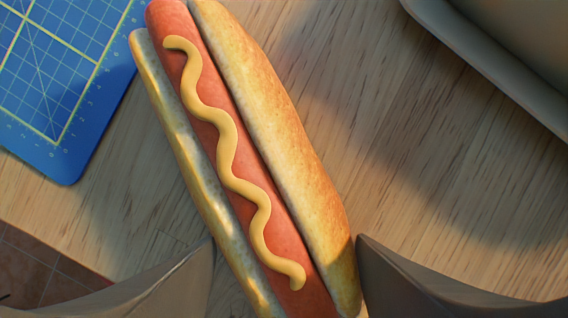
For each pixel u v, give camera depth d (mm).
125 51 178
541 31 128
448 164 164
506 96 160
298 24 170
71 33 182
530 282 162
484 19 145
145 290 80
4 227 1063
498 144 161
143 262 186
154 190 183
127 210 186
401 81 165
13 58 186
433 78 163
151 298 80
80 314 56
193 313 113
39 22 183
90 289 1037
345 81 168
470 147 163
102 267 189
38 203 192
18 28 185
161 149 182
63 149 185
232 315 181
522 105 145
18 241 1060
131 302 72
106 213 187
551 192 159
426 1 151
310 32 169
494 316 55
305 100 171
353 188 170
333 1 167
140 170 184
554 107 146
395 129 166
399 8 164
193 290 113
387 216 169
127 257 187
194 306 114
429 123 164
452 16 153
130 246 186
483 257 164
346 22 167
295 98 172
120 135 184
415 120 165
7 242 1064
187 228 182
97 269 190
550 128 145
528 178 160
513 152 160
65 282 1047
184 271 103
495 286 164
